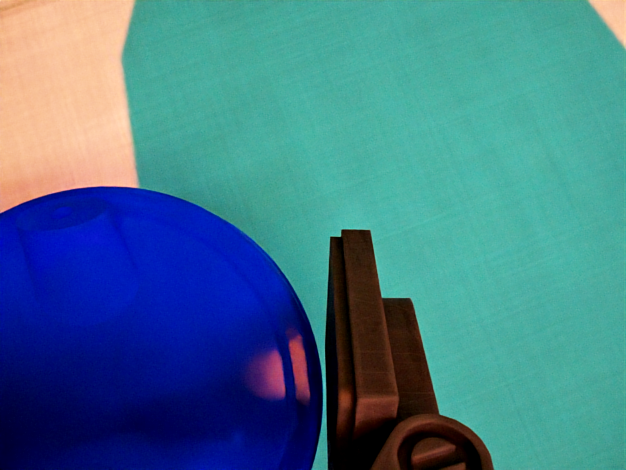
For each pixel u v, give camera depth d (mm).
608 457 176
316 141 190
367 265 85
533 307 183
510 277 184
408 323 86
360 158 190
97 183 186
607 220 188
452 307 182
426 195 188
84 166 187
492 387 178
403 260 184
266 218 186
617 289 184
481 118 193
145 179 187
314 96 193
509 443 176
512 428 177
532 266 185
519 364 180
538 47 198
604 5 201
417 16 199
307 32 197
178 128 190
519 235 187
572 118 194
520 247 186
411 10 199
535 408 178
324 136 191
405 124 192
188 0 198
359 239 91
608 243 187
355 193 188
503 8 200
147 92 192
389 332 84
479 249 186
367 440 67
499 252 186
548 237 187
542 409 178
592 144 192
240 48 195
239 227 185
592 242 187
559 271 185
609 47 198
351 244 90
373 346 70
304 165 189
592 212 189
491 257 185
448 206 188
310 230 185
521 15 200
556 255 186
